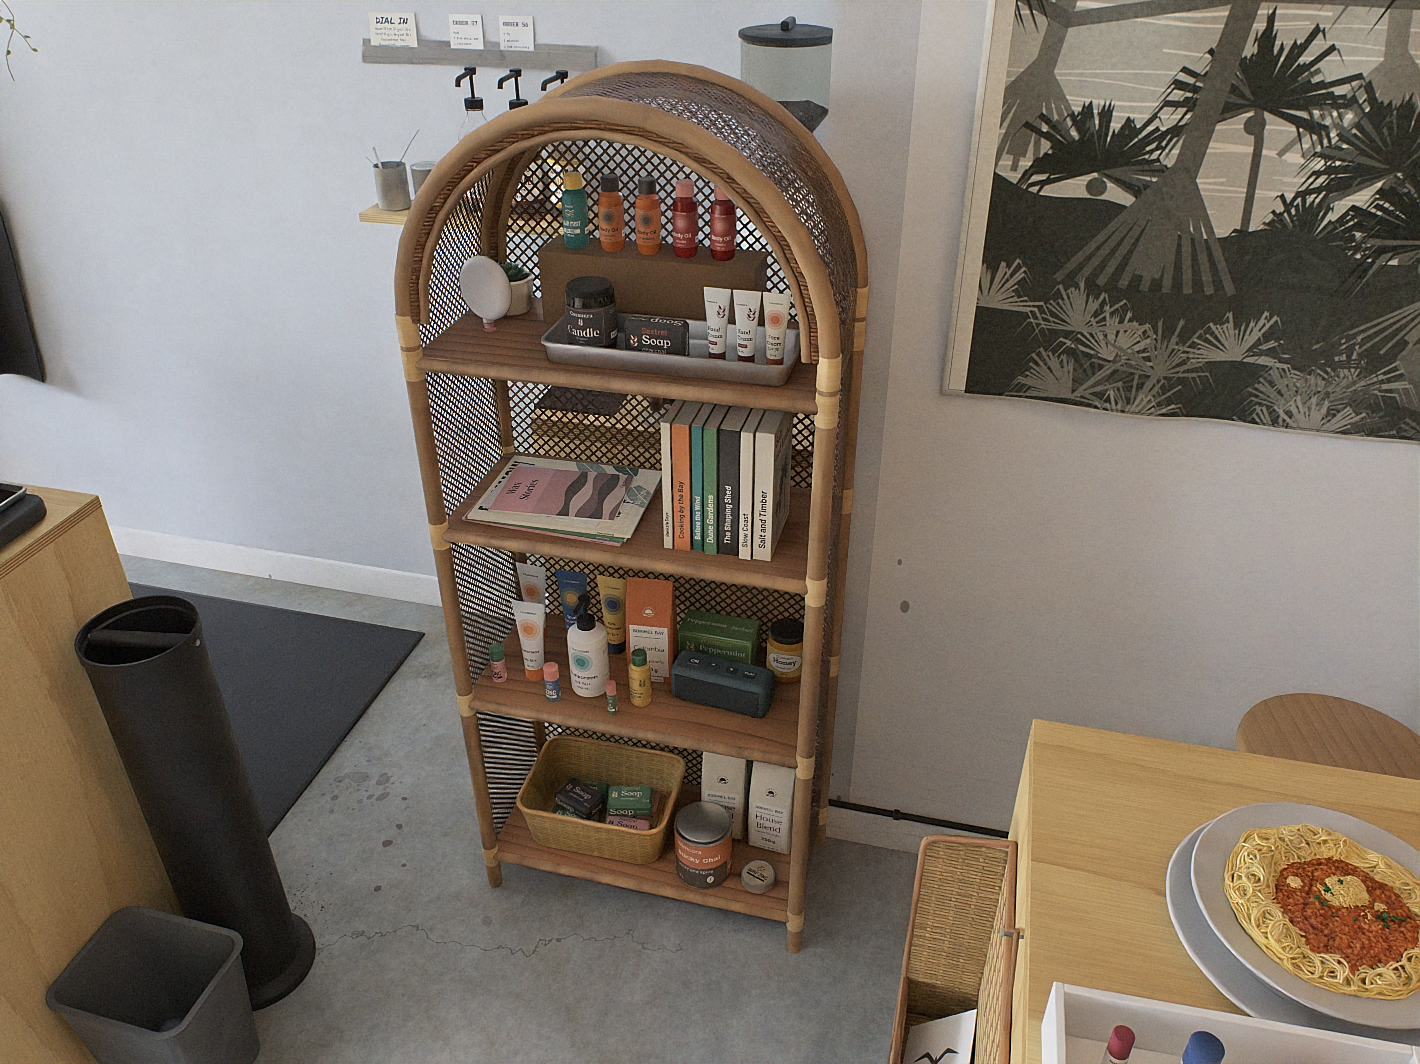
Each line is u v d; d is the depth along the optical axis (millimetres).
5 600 1549
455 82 2123
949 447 1812
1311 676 1859
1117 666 1949
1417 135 1389
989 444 1791
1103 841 1091
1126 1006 873
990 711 2073
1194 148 1456
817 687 1745
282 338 2724
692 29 2097
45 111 2557
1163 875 1054
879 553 1953
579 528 1743
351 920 2158
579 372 1568
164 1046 1666
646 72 1576
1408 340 1525
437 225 1492
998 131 1518
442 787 2464
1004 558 1894
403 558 3005
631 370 1566
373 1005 1999
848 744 2207
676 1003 2003
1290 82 1399
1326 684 1860
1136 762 1184
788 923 2054
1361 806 1127
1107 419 1717
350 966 2069
